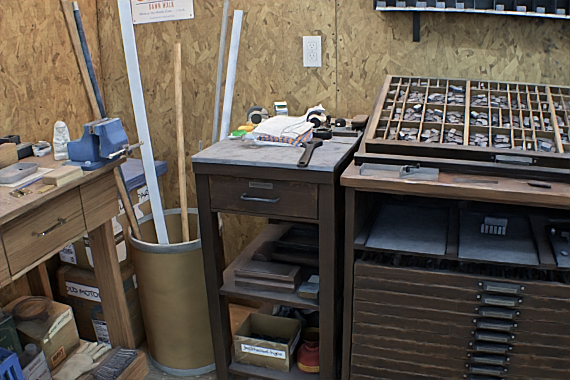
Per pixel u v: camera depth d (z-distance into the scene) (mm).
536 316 1290
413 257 1452
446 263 1416
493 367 1374
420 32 1720
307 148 1470
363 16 1767
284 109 1800
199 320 1838
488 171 1291
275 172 1401
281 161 1396
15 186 1269
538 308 1286
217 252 1594
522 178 1270
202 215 1542
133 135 2269
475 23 1645
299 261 1746
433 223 1504
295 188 1408
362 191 1460
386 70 1806
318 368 1693
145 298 1834
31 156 1570
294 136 1539
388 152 1408
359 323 1484
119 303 1650
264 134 1571
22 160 1528
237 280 1635
